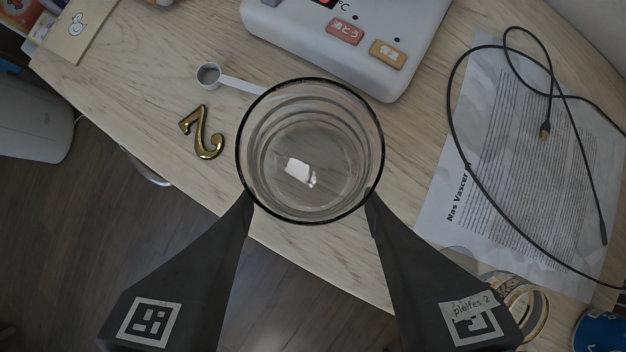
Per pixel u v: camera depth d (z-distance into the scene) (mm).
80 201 1052
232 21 257
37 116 822
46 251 1021
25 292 991
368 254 240
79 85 248
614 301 239
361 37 207
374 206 150
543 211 247
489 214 245
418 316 83
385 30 212
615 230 248
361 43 210
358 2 214
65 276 1014
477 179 244
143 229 1051
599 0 216
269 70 253
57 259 1020
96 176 1065
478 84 257
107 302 1013
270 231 240
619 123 262
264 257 1056
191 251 109
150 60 252
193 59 252
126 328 69
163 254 1045
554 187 250
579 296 239
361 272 239
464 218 244
